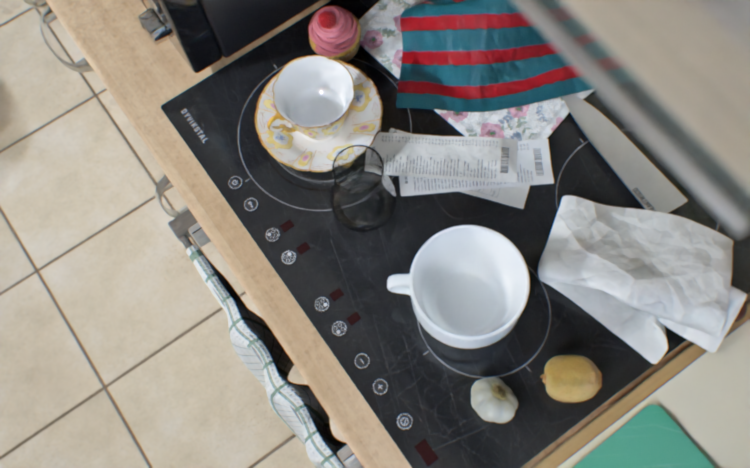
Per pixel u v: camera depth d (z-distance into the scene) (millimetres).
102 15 1077
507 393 843
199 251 1169
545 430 852
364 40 1031
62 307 1899
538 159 960
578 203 928
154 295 1898
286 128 946
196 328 1863
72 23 1075
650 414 833
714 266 861
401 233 939
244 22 992
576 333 887
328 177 970
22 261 1946
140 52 1054
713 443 826
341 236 942
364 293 916
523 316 896
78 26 1073
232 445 1765
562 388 830
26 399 1827
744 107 227
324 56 939
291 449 1755
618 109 297
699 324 832
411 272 835
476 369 878
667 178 946
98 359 1850
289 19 1042
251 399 1798
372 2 1057
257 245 945
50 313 1896
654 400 844
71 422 1802
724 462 819
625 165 940
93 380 1833
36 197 2005
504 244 848
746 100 224
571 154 964
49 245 1957
